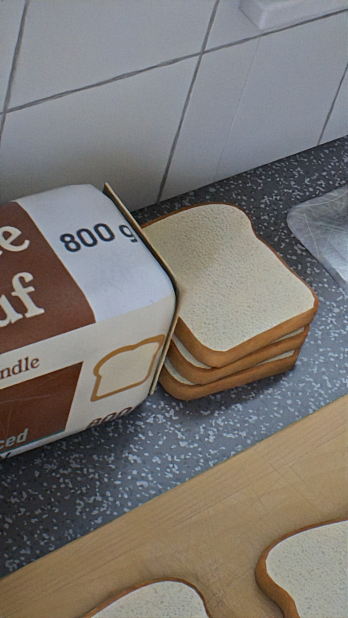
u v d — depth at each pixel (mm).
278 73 1155
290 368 1084
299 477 994
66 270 936
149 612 880
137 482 986
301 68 1169
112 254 955
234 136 1173
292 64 1158
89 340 921
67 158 1062
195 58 1079
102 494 973
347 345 1116
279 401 1064
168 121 1108
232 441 1029
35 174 1051
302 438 1018
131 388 982
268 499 976
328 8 1092
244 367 1056
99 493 973
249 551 944
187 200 1179
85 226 966
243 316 1057
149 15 1016
